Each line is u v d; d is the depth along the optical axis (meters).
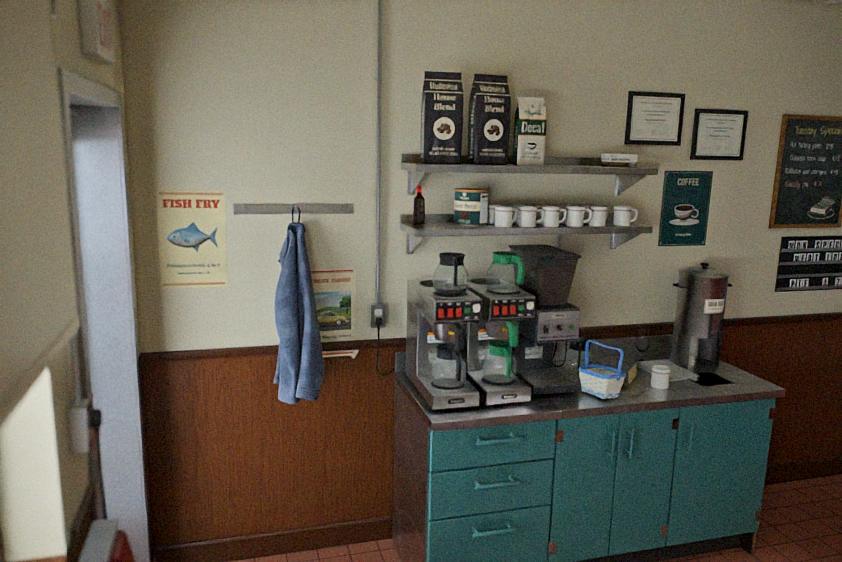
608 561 3.282
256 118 2.927
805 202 3.826
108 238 2.632
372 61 3.016
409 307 3.130
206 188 2.927
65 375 1.643
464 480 2.859
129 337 2.727
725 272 3.437
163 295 2.965
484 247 3.345
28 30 1.205
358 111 3.043
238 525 3.275
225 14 2.812
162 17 2.749
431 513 2.846
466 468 2.865
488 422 2.792
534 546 3.028
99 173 2.578
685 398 3.058
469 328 3.074
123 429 2.793
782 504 3.943
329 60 2.964
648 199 3.551
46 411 1.508
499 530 2.896
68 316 1.427
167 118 2.829
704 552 3.445
